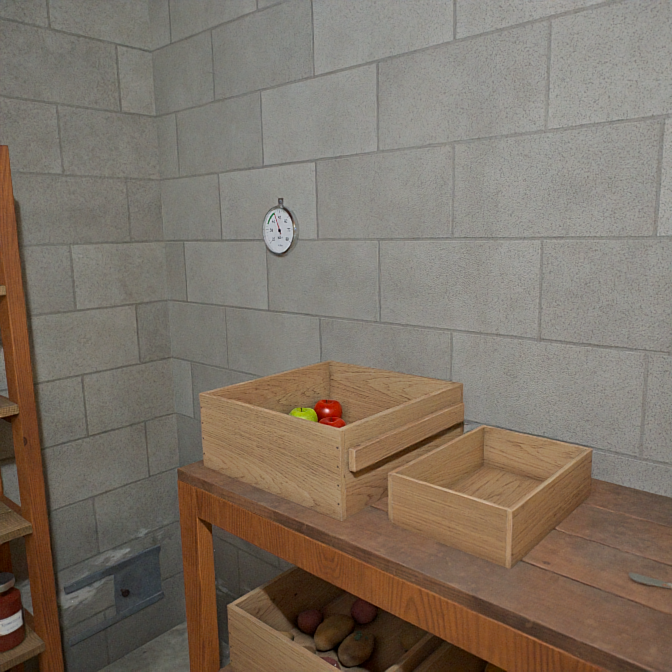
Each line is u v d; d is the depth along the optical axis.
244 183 1.761
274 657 1.214
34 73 1.717
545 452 1.149
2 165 1.350
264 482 1.158
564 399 1.211
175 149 1.962
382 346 1.503
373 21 1.389
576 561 0.894
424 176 1.356
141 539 2.123
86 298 1.893
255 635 1.247
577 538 0.960
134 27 1.925
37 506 1.480
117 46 1.890
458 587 0.836
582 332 1.169
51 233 1.795
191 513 1.263
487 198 1.262
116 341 1.982
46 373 1.823
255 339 1.825
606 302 1.132
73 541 1.937
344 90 1.472
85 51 1.818
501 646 0.798
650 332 1.088
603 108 1.089
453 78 1.276
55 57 1.756
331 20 1.469
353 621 1.400
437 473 1.111
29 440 1.451
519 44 1.174
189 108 1.884
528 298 1.233
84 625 1.993
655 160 1.045
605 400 1.158
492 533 0.888
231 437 1.208
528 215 1.209
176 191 1.990
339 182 1.522
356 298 1.538
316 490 1.063
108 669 2.052
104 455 1.988
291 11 1.551
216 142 1.820
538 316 1.224
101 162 1.887
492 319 1.293
